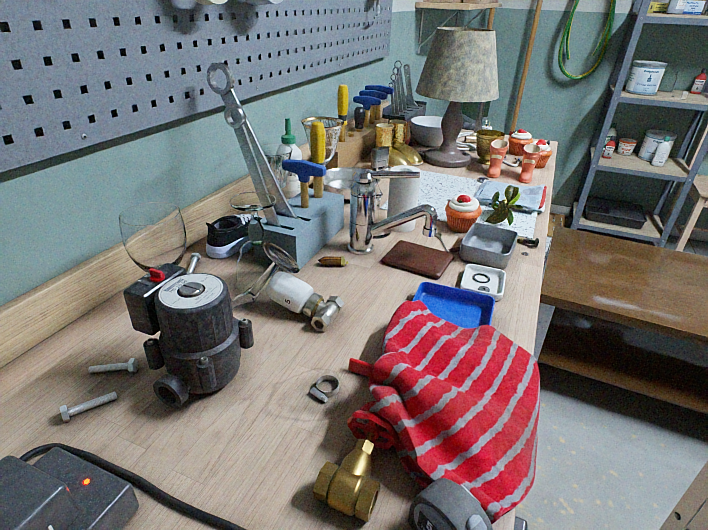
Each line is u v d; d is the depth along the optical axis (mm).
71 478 409
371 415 460
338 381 564
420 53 2050
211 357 509
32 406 528
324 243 881
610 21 2519
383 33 1578
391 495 448
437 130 1421
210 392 555
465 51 1127
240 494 444
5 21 491
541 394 1738
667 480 1441
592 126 2852
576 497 1383
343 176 1158
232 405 539
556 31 2692
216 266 805
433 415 482
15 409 524
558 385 1781
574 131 2905
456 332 648
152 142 744
